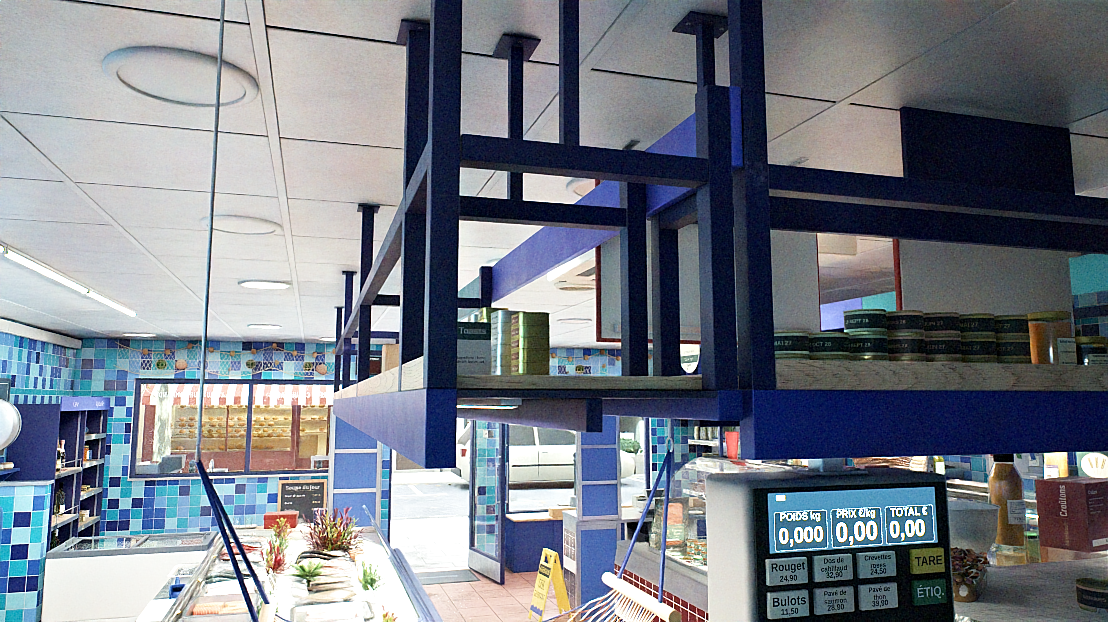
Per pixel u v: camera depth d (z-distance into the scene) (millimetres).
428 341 984
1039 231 1768
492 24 1346
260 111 1748
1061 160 1826
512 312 2004
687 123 1293
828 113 1755
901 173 2226
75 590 5400
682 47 1434
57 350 7329
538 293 4687
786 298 2082
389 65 1510
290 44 1421
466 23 1343
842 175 1207
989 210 1295
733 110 1160
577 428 1066
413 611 3502
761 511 1130
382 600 3471
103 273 3947
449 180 1017
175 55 1439
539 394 1019
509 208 1364
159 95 1631
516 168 1067
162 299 4950
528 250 2241
